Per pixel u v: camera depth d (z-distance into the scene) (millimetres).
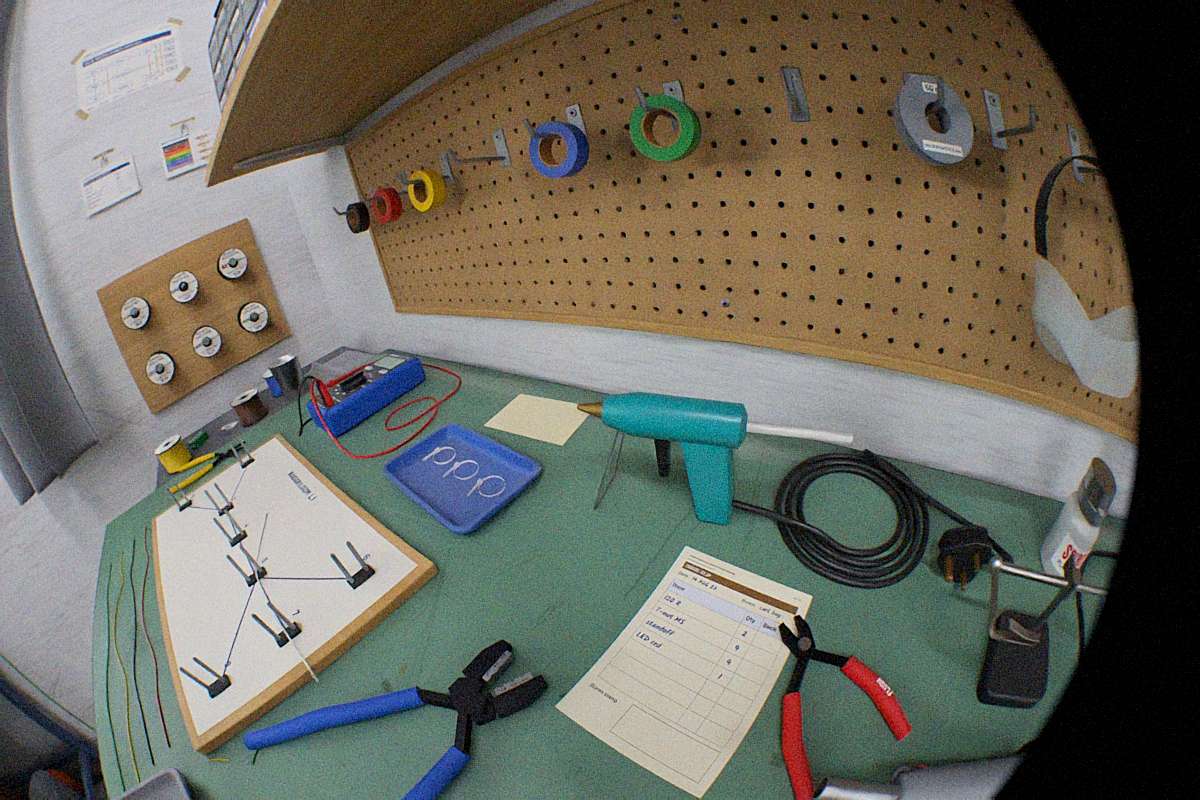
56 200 443
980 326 134
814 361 283
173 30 487
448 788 144
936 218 138
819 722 110
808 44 144
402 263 644
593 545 285
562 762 149
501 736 171
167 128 598
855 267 210
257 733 167
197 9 502
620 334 434
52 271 482
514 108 352
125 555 380
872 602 152
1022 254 79
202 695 191
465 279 552
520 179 400
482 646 231
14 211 356
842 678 124
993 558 72
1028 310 87
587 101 298
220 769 143
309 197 810
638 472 341
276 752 164
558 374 539
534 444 420
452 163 453
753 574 215
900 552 163
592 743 155
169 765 132
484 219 468
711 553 244
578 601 245
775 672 151
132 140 543
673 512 289
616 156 313
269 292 885
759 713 134
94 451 621
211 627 255
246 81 246
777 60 170
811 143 190
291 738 171
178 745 152
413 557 303
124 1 330
